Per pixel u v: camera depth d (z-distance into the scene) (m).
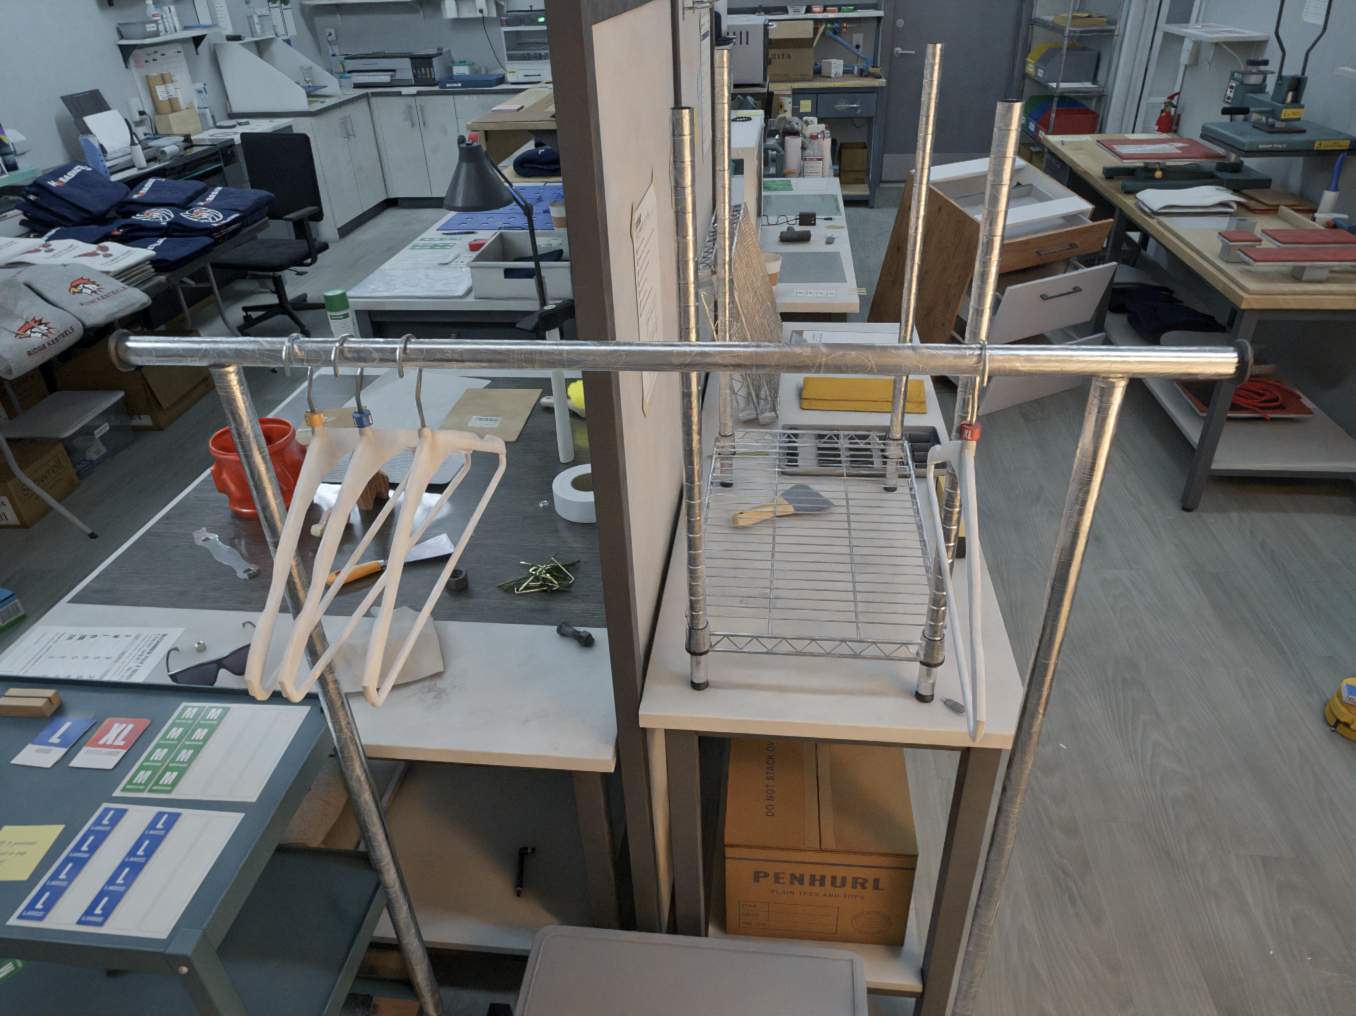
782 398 2.110
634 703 1.281
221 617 1.640
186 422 4.101
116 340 0.776
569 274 2.603
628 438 1.183
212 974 0.982
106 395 3.839
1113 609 2.746
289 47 6.436
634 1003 1.378
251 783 1.151
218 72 6.121
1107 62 6.100
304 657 1.537
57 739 1.226
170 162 4.732
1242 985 1.762
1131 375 0.690
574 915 1.721
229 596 1.692
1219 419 2.987
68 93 4.863
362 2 7.208
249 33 6.455
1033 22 6.621
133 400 3.928
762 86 4.695
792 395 2.122
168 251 3.703
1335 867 1.974
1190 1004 1.734
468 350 0.742
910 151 7.412
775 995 1.380
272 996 1.271
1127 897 1.930
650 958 1.438
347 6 7.236
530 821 1.911
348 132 6.582
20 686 1.323
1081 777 2.207
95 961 0.971
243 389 0.795
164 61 5.577
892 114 7.282
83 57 4.958
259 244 4.980
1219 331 3.869
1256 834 2.052
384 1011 1.605
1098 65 6.280
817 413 2.037
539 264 2.488
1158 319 3.909
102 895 1.018
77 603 1.690
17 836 1.093
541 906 1.740
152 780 1.161
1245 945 1.830
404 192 7.313
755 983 1.397
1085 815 2.112
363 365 0.760
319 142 6.267
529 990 1.398
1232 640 2.609
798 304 2.552
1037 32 6.792
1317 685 2.444
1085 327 4.693
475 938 1.688
